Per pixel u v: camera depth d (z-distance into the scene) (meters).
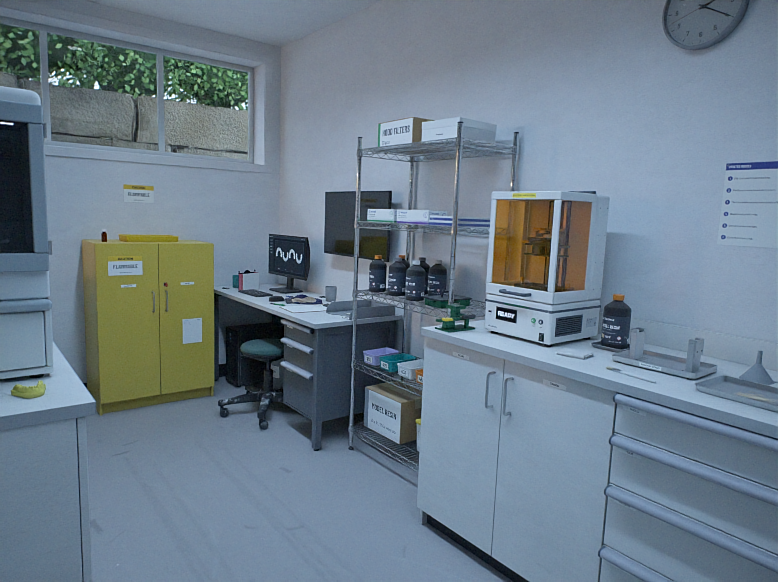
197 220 4.190
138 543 2.221
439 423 2.278
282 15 3.704
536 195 2.020
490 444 2.061
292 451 3.127
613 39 2.228
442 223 2.540
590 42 2.307
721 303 1.964
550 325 2.007
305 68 4.136
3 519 1.166
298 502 2.581
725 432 1.386
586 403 1.733
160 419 3.522
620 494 1.627
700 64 1.977
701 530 1.451
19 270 1.325
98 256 3.401
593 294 2.147
